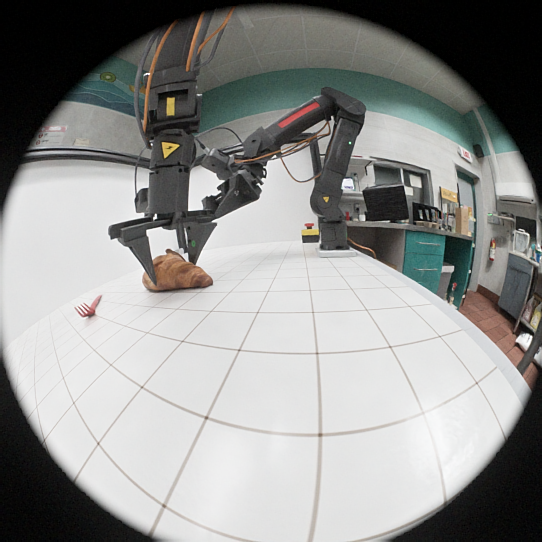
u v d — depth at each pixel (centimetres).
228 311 13.6
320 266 25.2
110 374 5.6
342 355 7.5
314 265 26.1
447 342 5.6
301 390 5.9
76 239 23.9
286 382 6.4
